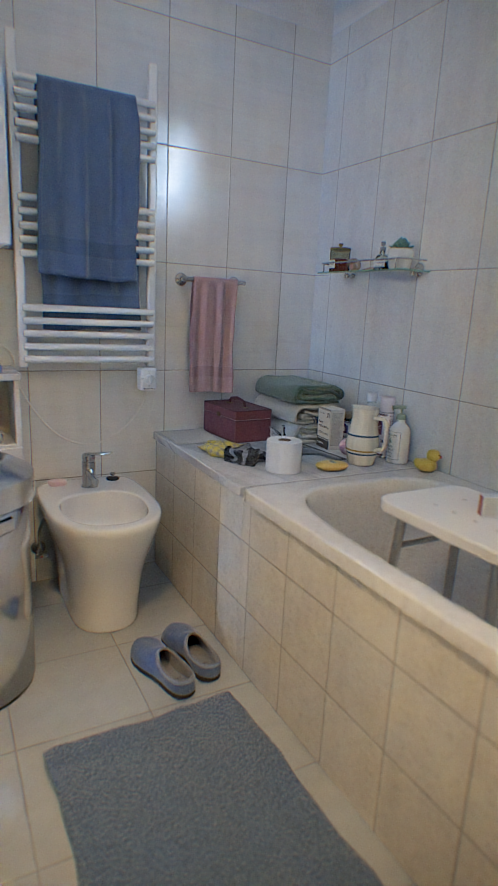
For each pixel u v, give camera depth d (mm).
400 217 1985
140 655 1679
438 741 1016
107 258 1922
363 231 2159
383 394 2122
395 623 1096
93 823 1176
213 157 2130
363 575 1154
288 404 2198
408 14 1890
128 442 2228
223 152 2143
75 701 1543
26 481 1448
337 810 1248
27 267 1920
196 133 2080
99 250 1907
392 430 1938
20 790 1257
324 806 1256
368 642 1172
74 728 1446
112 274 1948
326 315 2400
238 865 1106
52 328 1938
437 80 1803
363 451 1876
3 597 1438
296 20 2159
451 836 1004
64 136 1791
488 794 926
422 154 1878
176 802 1239
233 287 2195
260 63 2132
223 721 1487
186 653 1705
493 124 1637
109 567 1755
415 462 1872
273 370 2461
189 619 1974
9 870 1081
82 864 1087
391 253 1866
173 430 2294
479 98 1672
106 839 1144
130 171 1894
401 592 1059
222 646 1827
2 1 1723
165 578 2258
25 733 1421
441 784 1017
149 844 1139
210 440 2069
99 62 1881
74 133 1796
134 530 1715
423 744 1050
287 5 2130
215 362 2234
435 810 1035
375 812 1190
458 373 1808
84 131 1800
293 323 2454
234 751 1388
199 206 2147
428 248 1882
